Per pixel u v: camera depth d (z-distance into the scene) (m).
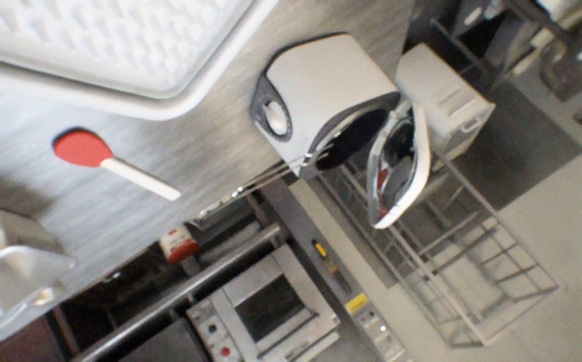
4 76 0.437
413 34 2.958
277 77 0.766
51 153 0.652
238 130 0.897
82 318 2.807
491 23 3.386
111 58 0.504
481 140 3.417
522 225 3.179
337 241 3.241
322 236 2.443
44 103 0.575
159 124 0.738
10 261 0.752
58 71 0.474
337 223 3.284
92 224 0.865
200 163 0.914
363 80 0.772
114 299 2.945
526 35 2.368
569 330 2.931
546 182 3.271
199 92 0.615
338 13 0.785
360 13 0.825
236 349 2.327
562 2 2.034
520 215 3.204
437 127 2.718
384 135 0.900
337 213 3.310
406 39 2.956
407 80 2.795
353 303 2.309
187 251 2.675
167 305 2.395
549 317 2.964
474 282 3.072
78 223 0.834
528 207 3.219
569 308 2.975
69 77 0.486
